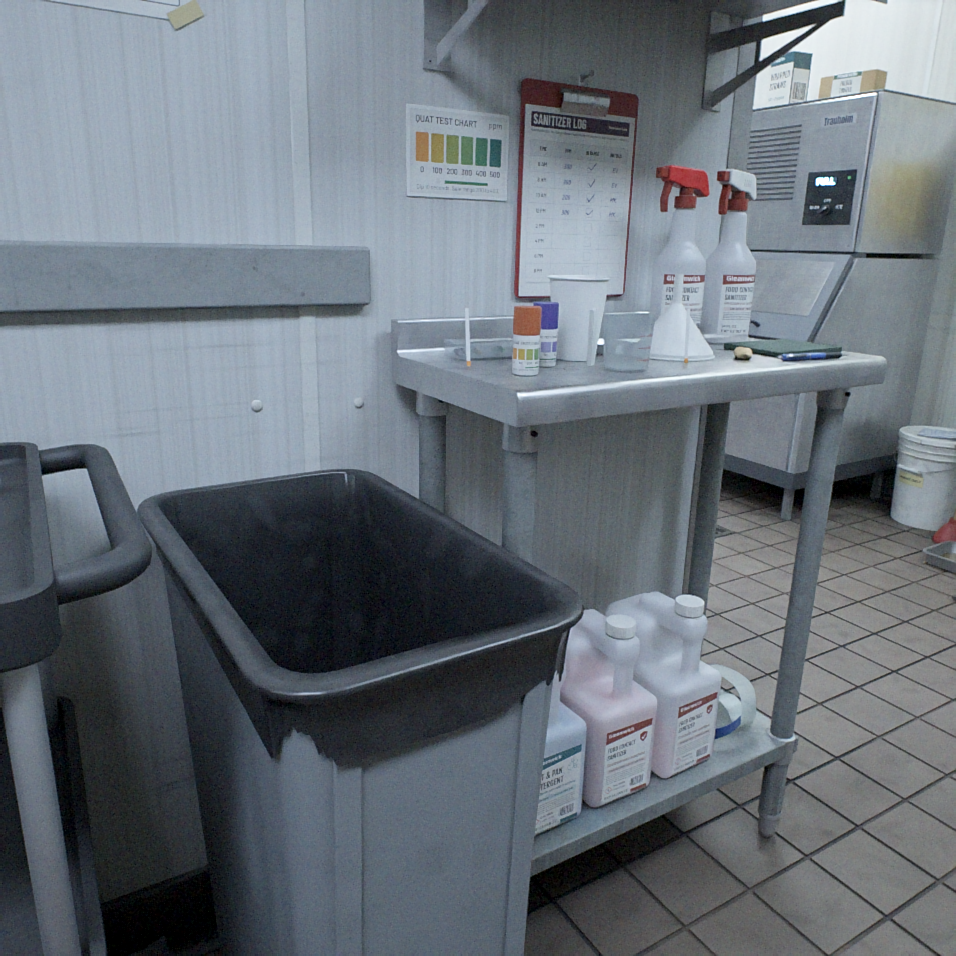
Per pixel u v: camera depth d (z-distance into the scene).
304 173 1.036
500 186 1.190
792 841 1.499
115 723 1.095
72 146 0.897
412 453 1.232
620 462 1.469
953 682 2.065
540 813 1.172
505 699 0.699
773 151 3.240
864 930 1.307
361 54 1.038
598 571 1.512
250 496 1.059
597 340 1.122
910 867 1.442
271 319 1.065
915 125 2.982
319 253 1.058
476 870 0.756
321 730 0.607
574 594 0.748
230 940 1.044
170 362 1.012
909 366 3.369
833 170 3.028
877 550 2.963
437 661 0.628
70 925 0.607
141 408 1.007
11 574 0.599
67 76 0.878
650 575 1.592
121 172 0.929
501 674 0.685
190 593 0.742
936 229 3.219
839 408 1.258
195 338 1.020
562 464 1.397
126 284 0.946
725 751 1.402
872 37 3.446
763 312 3.198
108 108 0.906
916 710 1.935
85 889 0.695
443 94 1.110
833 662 2.152
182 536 1.020
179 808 1.179
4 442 0.886
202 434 1.056
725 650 2.205
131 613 1.067
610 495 1.478
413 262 1.151
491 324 1.203
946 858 1.465
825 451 1.282
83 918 0.690
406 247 1.139
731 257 1.310
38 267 0.895
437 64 1.087
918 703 1.965
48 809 0.574
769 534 3.107
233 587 1.071
